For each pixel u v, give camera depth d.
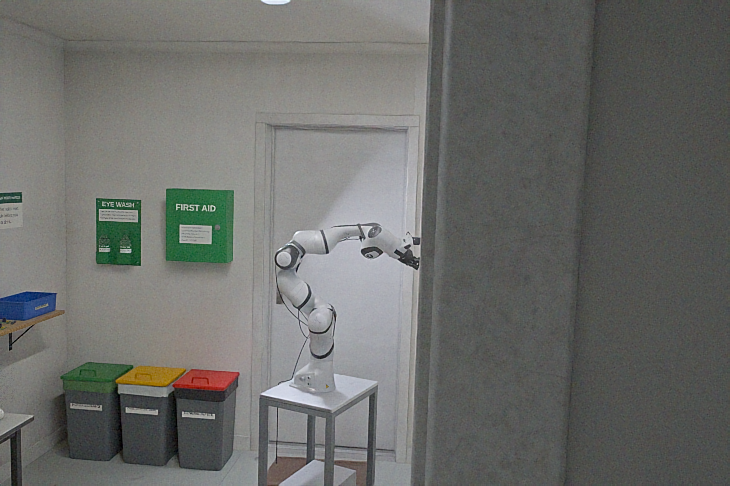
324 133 4.136
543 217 0.251
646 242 0.261
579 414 0.271
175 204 3.975
